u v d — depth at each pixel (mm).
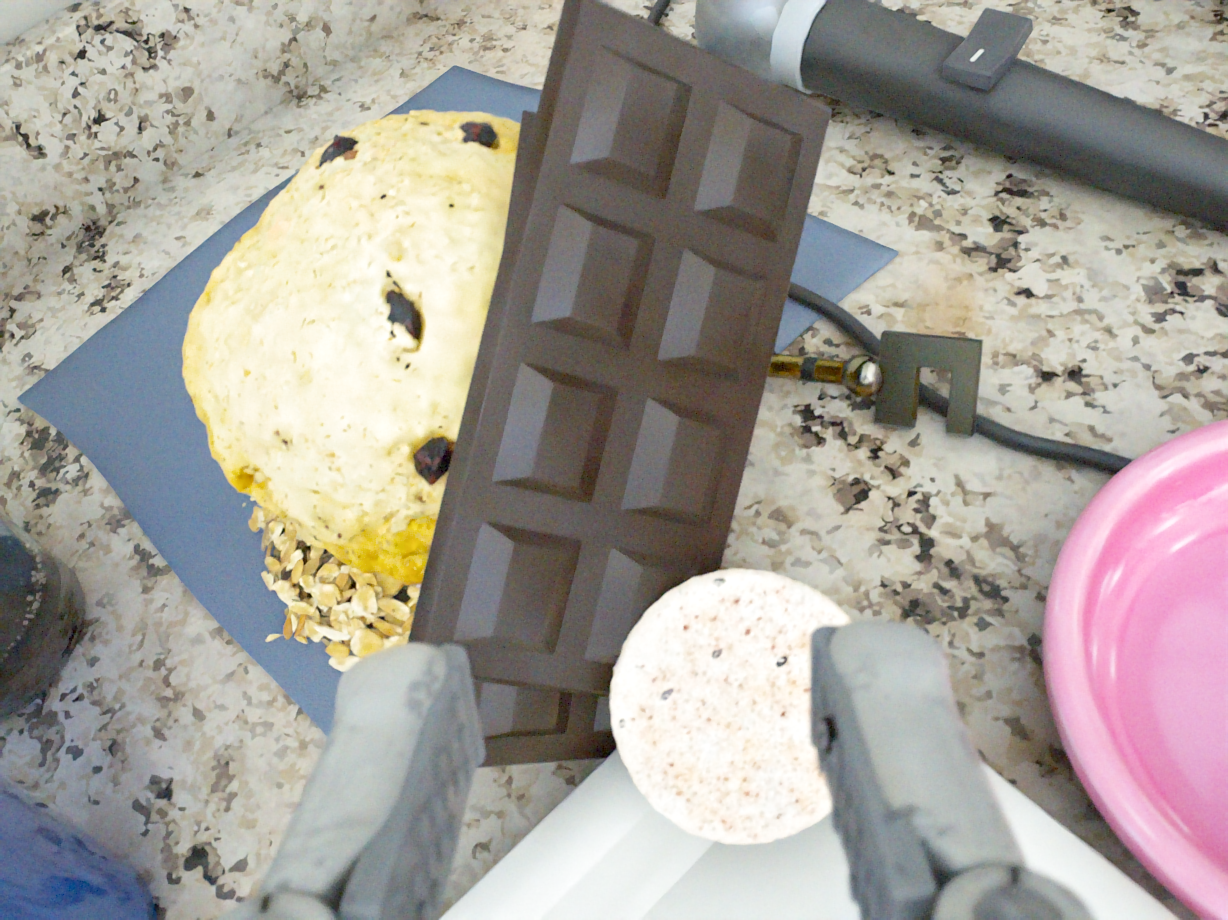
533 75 420
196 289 380
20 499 336
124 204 425
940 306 304
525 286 190
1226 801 203
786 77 356
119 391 355
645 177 196
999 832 83
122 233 414
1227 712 213
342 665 269
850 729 95
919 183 337
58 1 387
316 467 206
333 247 204
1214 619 225
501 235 204
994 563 253
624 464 204
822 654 106
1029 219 317
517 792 243
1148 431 265
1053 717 228
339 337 199
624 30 193
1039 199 322
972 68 307
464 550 191
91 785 267
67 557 316
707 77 202
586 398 194
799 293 310
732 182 203
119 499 326
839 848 215
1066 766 221
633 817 209
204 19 407
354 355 198
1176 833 182
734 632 204
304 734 264
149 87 407
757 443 289
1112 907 182
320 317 200
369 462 205
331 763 97
